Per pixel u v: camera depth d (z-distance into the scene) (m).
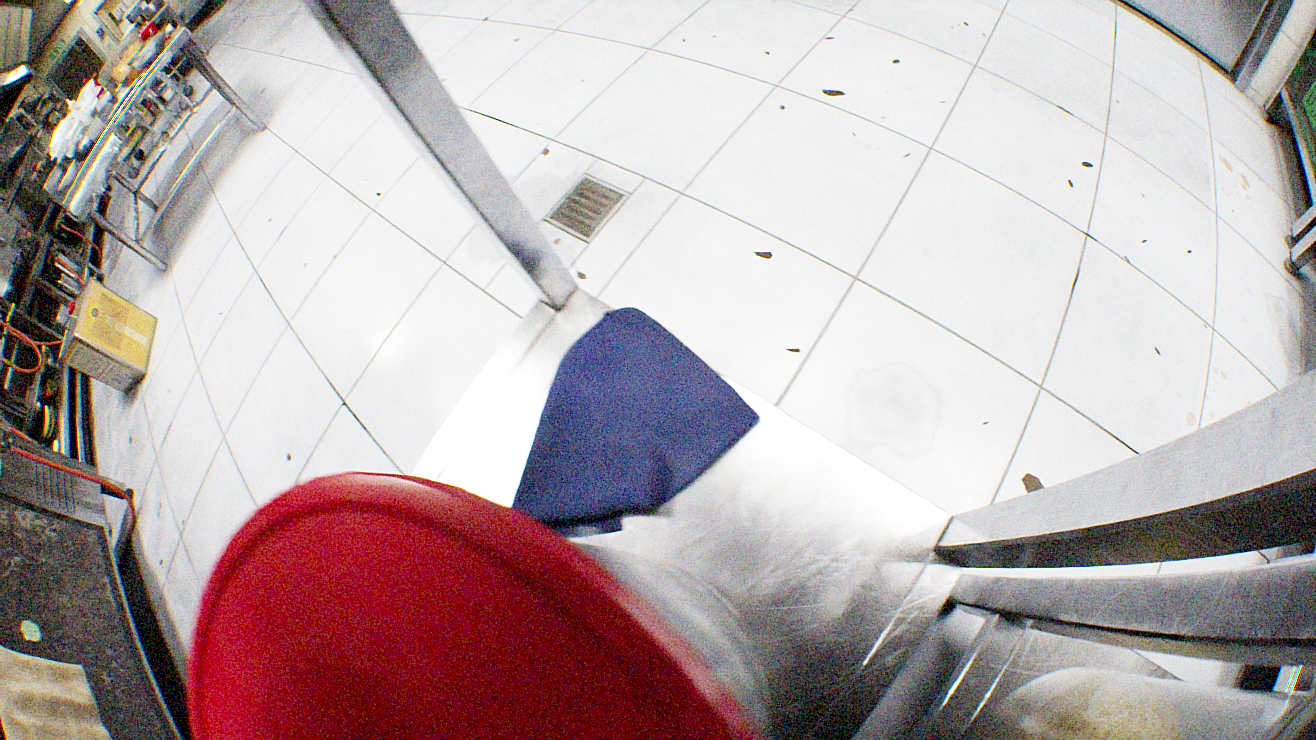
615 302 0.801
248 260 1.068
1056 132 0.801
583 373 0.527
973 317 0.700
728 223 0.821
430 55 1.233
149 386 1.016
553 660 0.138
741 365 0.731
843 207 0.800
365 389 0.827
